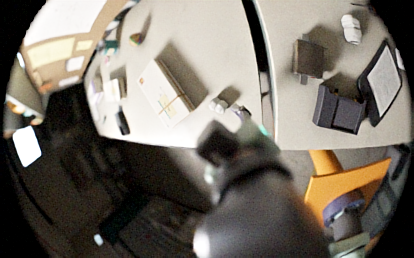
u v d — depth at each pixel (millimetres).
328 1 58
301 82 142
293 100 171
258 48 884
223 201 63
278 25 131
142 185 3384
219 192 55
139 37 332
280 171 56
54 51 195
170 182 2366
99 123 929
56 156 1428
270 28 139
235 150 71
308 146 184
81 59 465
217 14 242
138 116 544
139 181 3353
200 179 1880
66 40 211
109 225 2024
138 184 3567
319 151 429
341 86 118
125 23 365
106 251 1184
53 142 1123
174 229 2178
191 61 331
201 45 299
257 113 313
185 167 1914
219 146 70
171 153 1925
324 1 63
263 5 123
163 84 348
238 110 145
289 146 202
